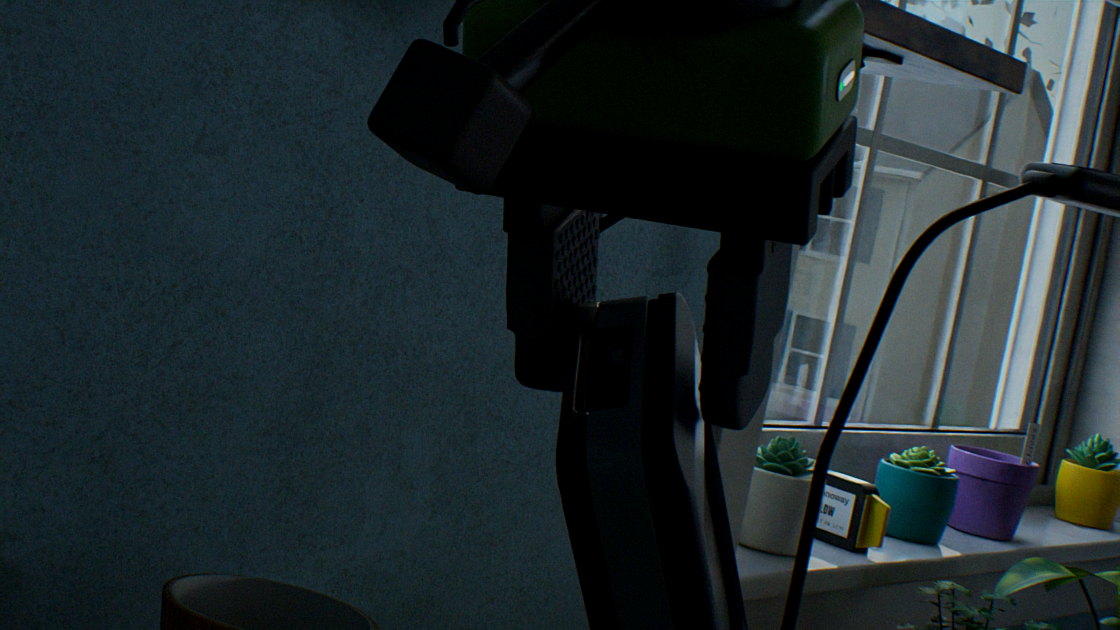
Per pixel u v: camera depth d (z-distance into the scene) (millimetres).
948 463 1718
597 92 457
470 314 1091
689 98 446
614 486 437
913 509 1572
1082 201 1307
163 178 901
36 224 850
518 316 494
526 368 498
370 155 1006
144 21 877
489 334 1107
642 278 1216
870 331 1263
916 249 1265
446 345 1079
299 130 963
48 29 837
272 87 944
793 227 443
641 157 457
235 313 951
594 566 448
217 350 946
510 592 1165
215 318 941
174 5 889
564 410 457
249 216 947
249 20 926
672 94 448
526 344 495
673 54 445
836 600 1470
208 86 913
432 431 1083
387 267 1031
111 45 865
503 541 1151
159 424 925
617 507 439
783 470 1394
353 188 1000
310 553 1022
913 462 1586
